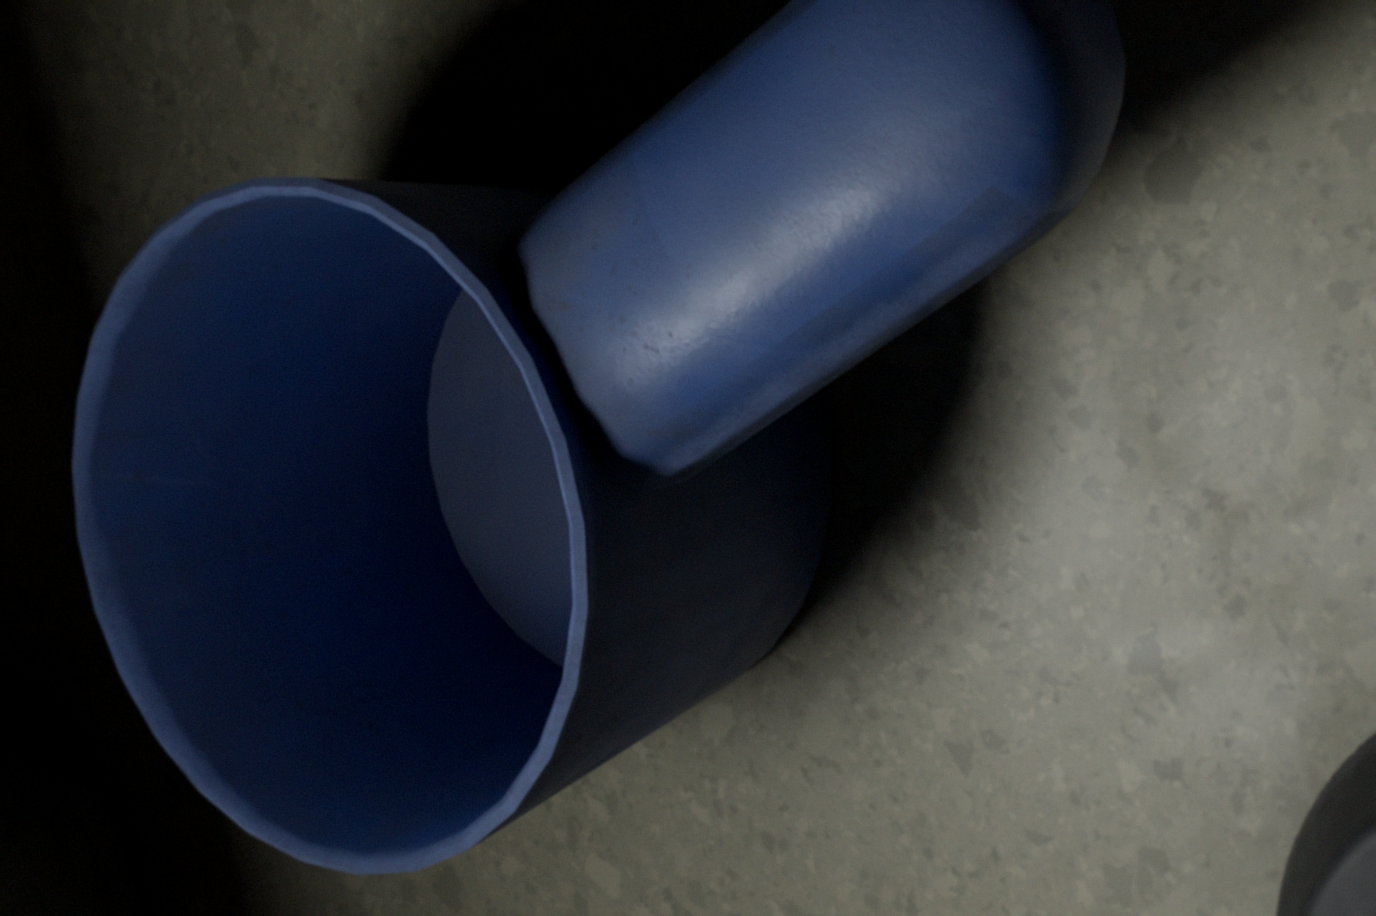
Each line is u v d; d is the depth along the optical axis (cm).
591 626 24.3
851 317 22.6
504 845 33.6
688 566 25.9
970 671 28.6
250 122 34.3
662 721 28.1
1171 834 27.3
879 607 29.2
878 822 29.7
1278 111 25.2
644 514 25.0
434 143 32.3
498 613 32.4
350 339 30.9
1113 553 27.2
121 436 28.7
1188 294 26.1
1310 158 25.1
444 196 26.1
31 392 38.2
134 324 28.0
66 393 37.7
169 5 34.9
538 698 31.0
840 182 21.9
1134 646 27.2
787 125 22.1
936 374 28.2
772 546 27.8
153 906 38.4
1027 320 27.4
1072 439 27.3
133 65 35.5
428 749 29.5
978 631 28.4
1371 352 25.0
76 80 36.3
